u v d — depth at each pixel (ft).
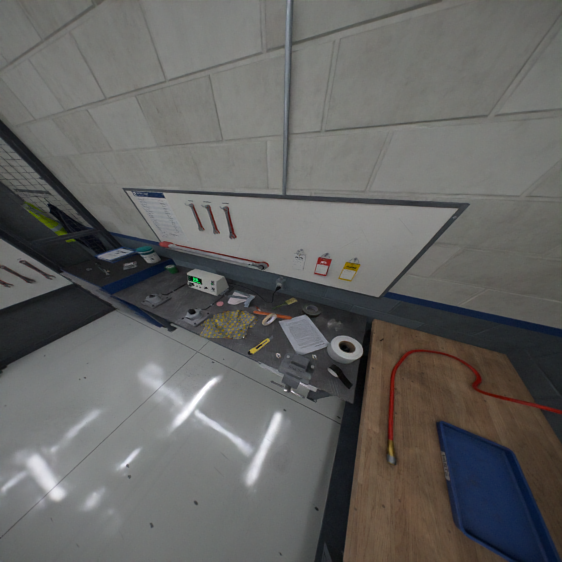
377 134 1.559
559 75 1.053
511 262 1.877
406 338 3.147
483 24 1.032
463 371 2.626
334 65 1.375
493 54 1.086
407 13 1.104
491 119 1.269
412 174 1.666
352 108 1.502
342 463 3.100
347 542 1.464
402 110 1.399
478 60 1.119
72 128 3.037
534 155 1.304
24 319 5.466
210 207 3.021
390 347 2.991
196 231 3.741
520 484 1.652
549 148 1.256
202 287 4.343
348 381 2.499
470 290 2.301
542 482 1.692
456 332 2.963
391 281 2.633
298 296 4.162
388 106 1.413
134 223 4.782
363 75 1.348
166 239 4.580
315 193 2.175
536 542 1.414
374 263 2.516
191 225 3.650
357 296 3.301
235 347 3.020
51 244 5.314
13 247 4.434
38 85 2.650
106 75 2.132
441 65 1.184
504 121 1.250
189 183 2.892
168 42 1.668
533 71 1.075
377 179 1.808
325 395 3.236
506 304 2.245
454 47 1.119
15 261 4.549
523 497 1.599
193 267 5.388
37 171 4.347
